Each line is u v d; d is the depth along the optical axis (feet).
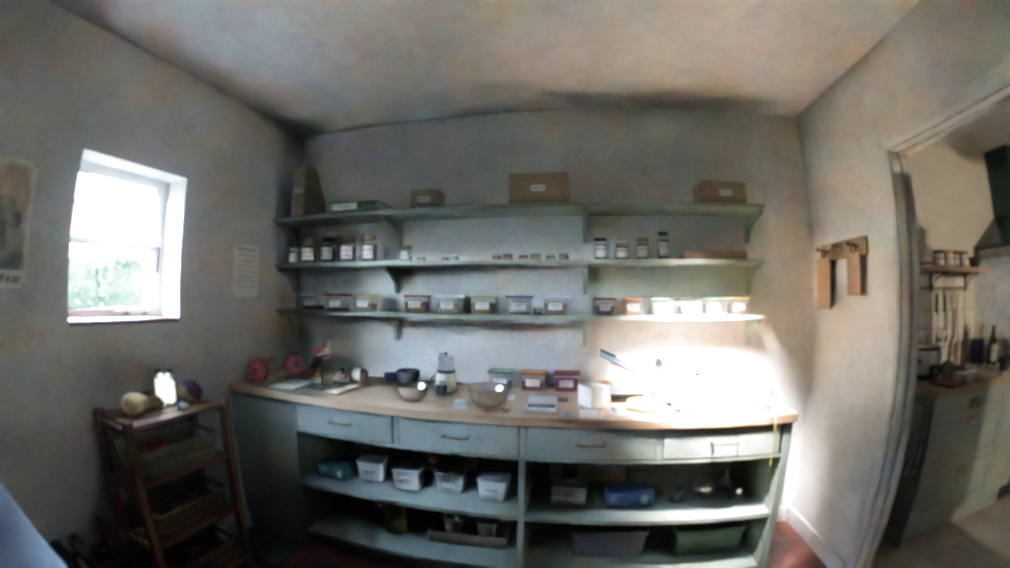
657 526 6.321
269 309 7.520
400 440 5.706
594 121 7.301
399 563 5.829
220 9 3.757
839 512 4.601
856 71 4.311
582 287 7.244
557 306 6.783
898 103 3.521
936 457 4.015
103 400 3.784
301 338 8.293
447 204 7.769
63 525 2.628
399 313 7.173
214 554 4.362
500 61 5.744
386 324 7.915
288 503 6.096
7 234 2.416
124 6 3.020
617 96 6.740
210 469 5.596
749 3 3.756
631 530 6.223
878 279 4.427
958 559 2.866
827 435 5.471
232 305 6.507
